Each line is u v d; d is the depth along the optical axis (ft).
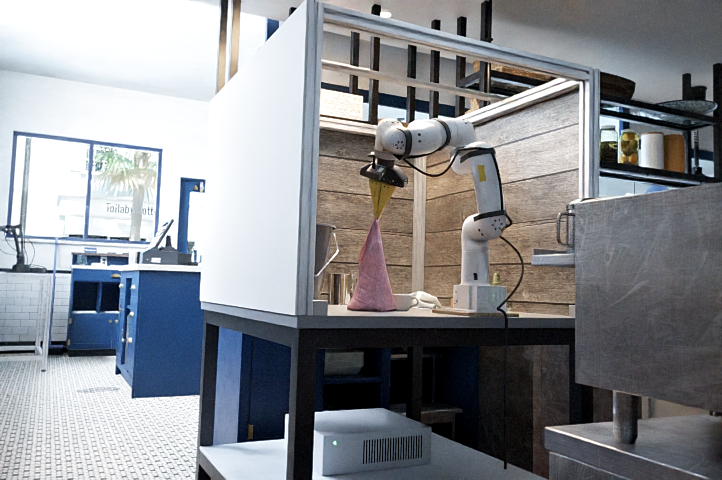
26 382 16.564
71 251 23.654
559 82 6.797
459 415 10.525
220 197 7.264
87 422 12.151
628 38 12.496
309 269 4.954
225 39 10.910
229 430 8.827
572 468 3.182
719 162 13.505
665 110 12.868
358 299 6.092
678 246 2.724
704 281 2.608
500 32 12.356
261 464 6.921
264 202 5.755
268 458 7.164
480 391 10.287
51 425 11.843
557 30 12.195
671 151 13.233
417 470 6.874
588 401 6.206
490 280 7.831
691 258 2.666
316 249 6.741
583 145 6.445
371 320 5.170
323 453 6.570
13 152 23.204
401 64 13.502
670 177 12.883
